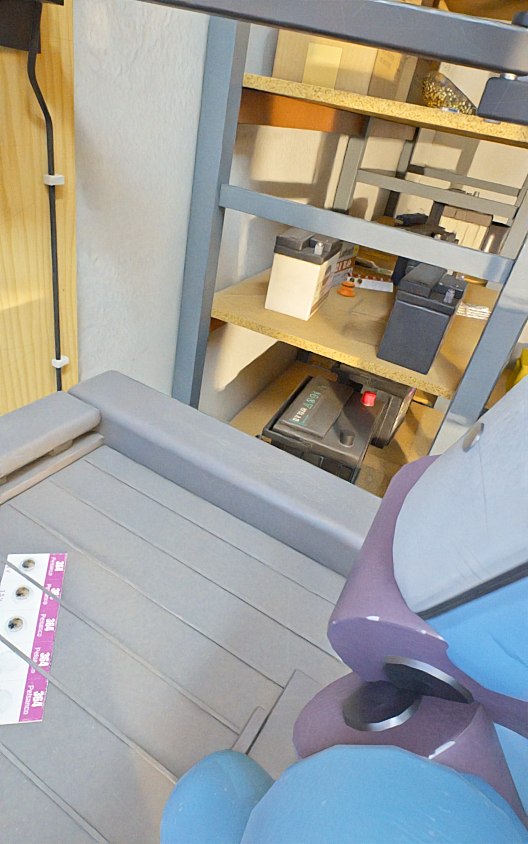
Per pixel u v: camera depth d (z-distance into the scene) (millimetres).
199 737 216
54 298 554
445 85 832
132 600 266
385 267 1328
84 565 279
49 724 210
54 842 179
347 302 1025
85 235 596
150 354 832
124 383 389
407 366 790
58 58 455
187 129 695
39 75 444
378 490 1151
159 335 835
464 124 609
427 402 1579
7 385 548
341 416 1043
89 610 257
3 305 503
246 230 982
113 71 541
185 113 678
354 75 691
